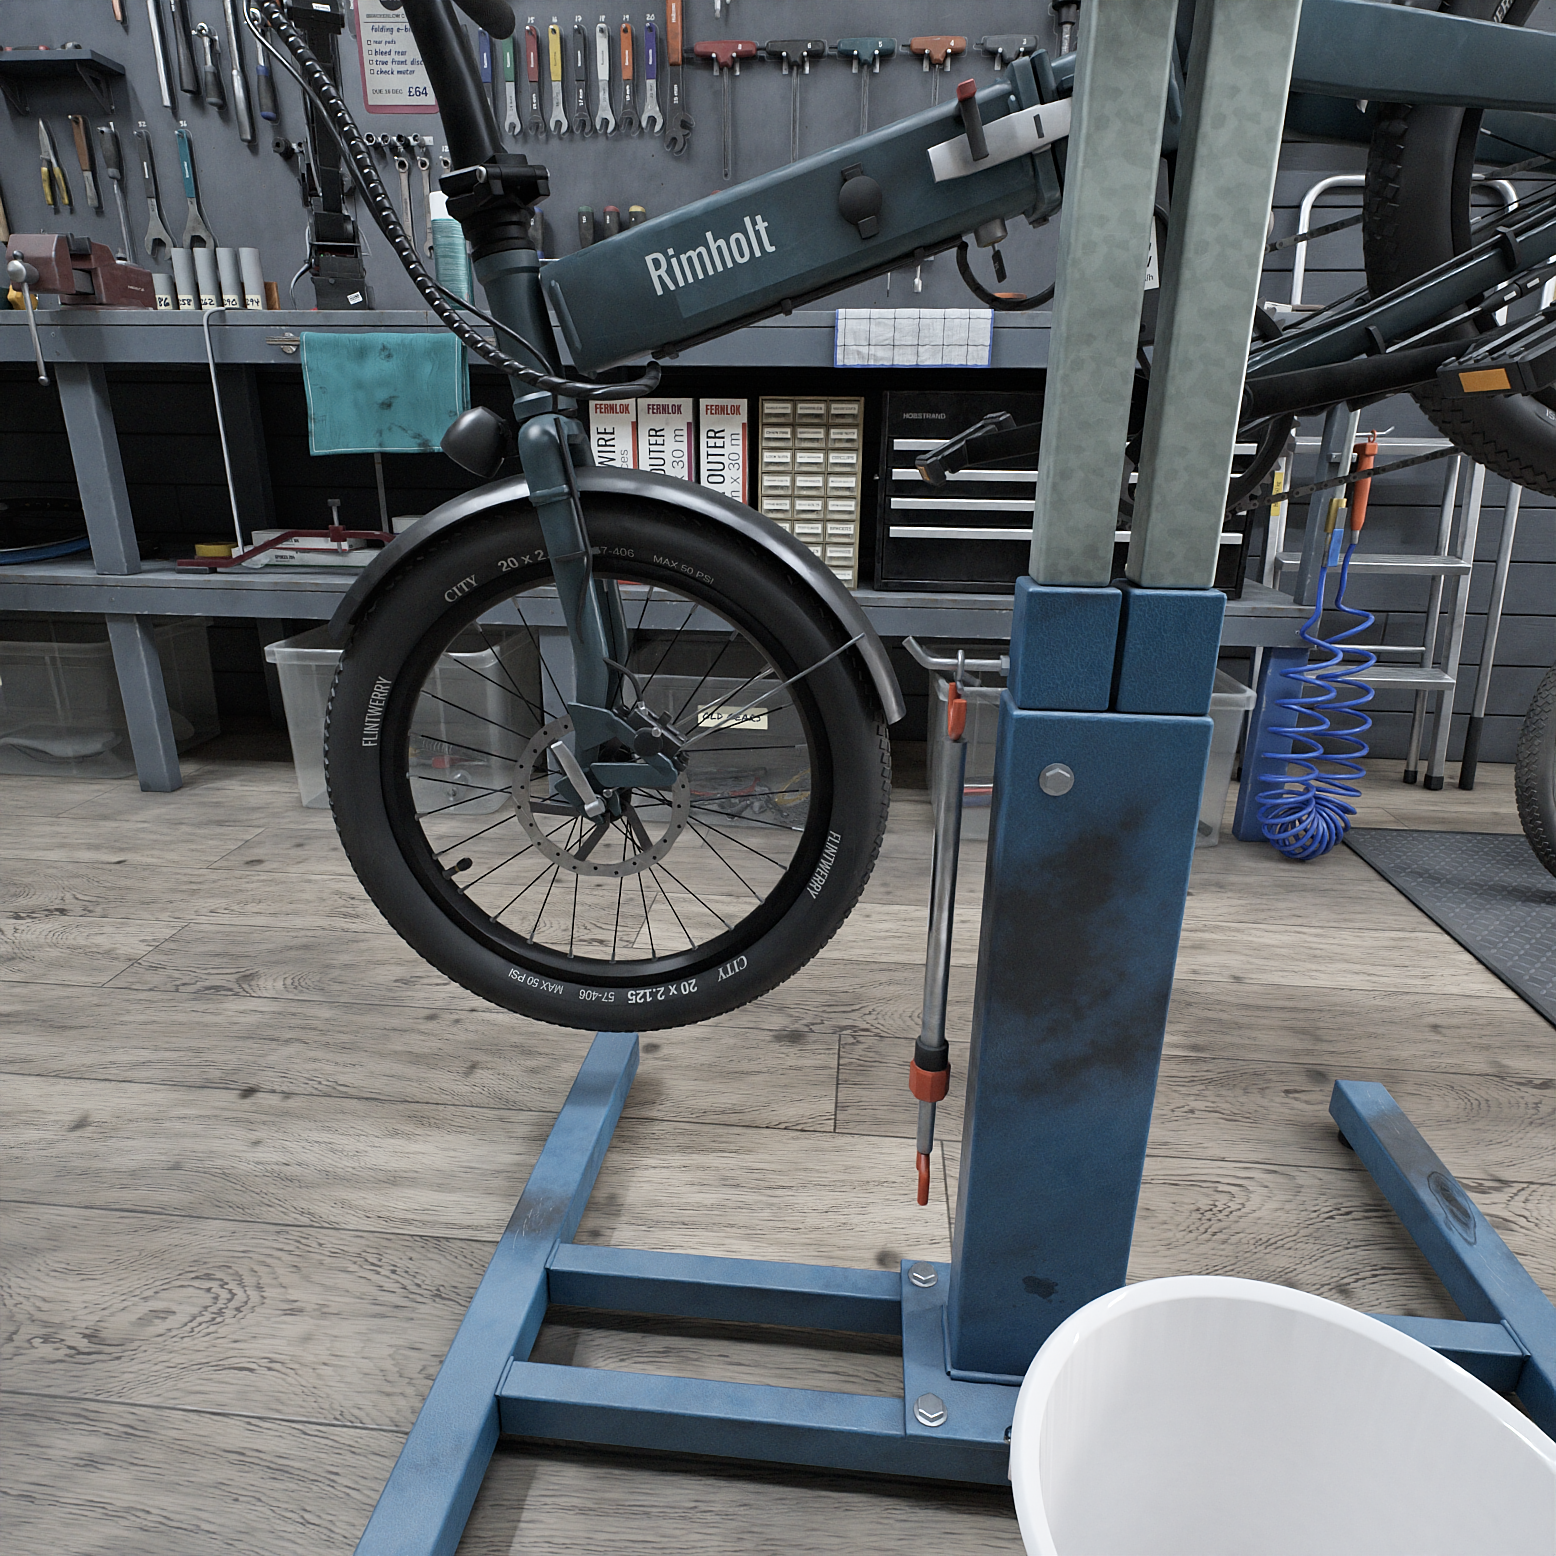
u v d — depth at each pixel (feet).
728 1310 2.719
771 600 2.786
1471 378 2.233
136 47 7.018
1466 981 4.643
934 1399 2.320
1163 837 1.923
